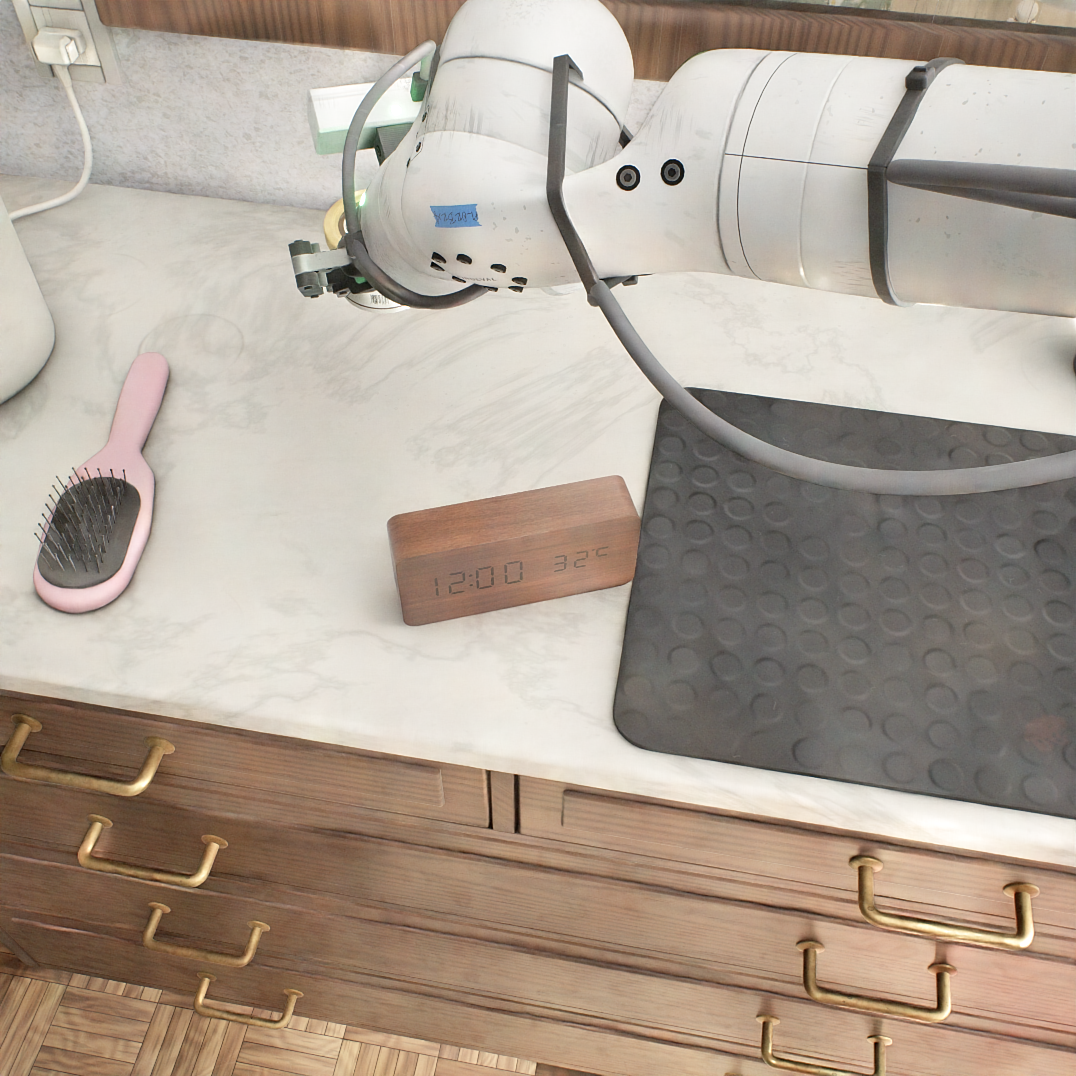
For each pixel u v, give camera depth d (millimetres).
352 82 896
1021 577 718
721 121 330
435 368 845
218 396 823
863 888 687
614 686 668
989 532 742
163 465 779
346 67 887
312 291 642
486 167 366
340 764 725
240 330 870
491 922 916
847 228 320
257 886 948
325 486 768
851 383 840
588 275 374
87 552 689
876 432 800
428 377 839
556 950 938
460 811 757
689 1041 1070
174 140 969
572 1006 1049
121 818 868
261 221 961
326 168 964
